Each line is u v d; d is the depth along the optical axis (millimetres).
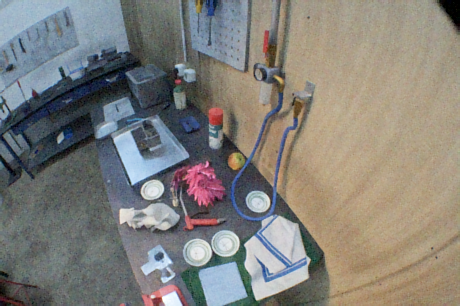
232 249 686
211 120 832
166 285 637
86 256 1595
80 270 1520
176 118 1123
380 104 270
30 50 1340
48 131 2397
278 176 773
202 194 730
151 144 955
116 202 826
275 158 741
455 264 132
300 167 630
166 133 1043
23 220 1813
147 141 930
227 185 848
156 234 742
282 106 573
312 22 297
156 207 749
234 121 888
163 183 868
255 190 829
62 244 1656
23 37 1127
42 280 1436
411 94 183
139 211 727
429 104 150
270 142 724
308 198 654
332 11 229
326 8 235
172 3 743
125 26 1829
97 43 1867
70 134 2255
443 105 115
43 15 1086
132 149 993
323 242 653
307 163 590
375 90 264
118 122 1149
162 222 716
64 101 1711
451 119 107
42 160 2090
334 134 439
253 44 521
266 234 704
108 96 2595
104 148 1023
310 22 302
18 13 801
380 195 362
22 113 1571
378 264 412
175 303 538
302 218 731
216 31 609
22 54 1297
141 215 767
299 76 446
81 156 2311
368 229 431
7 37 952
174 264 677
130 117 1167
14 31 966
